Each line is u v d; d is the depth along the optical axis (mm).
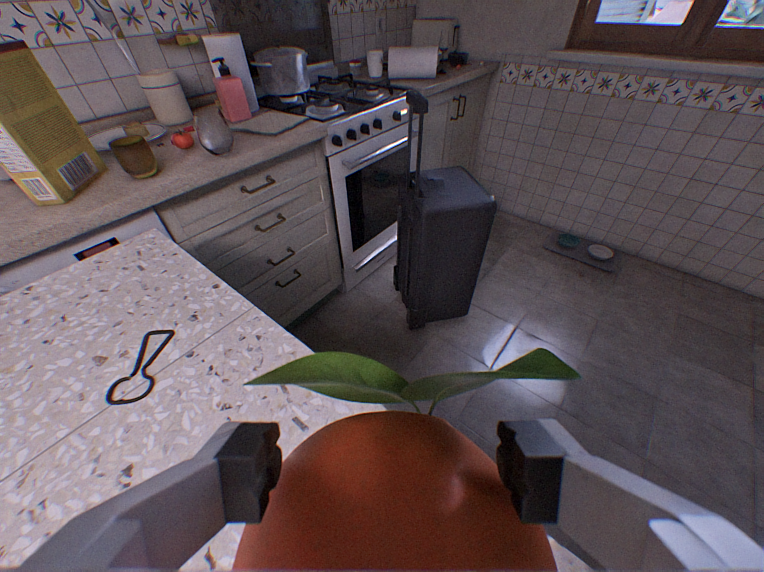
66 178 707
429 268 1257
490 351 1439
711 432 1153
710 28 1265
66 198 703
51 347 472
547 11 1541
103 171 819
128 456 357
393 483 72
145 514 58
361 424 96
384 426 94
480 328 1536
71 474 345
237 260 1067
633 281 1739
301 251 1287
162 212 821
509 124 1939
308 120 1087
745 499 1001
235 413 390
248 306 522
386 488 71
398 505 68
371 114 1226
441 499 71
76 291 562
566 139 1789
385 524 66
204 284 565
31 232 619
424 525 66
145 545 58
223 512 72
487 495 77
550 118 1782
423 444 86
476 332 1519
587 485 64
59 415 394
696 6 1257
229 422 84
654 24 1355
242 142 950
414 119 1450
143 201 743
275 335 476
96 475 343
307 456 88
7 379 434
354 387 125
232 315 508
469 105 1822
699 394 1260
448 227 1129
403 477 74
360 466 77
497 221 2213
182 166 832
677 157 1528
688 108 1412
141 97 1112
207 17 1155
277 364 440
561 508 69
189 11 1108
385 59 1895
